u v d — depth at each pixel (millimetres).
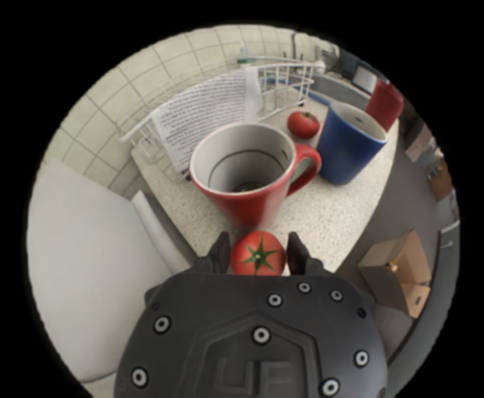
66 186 69
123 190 351
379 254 709
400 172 929
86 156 158
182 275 58
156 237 245
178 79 179
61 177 56
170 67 122
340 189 156
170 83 178
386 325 699
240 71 76
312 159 89
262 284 51
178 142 119
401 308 486
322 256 145
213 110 112
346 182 145
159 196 202
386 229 888
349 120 98
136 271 139
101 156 204
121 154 258
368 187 149
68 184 73
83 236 85
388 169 146
